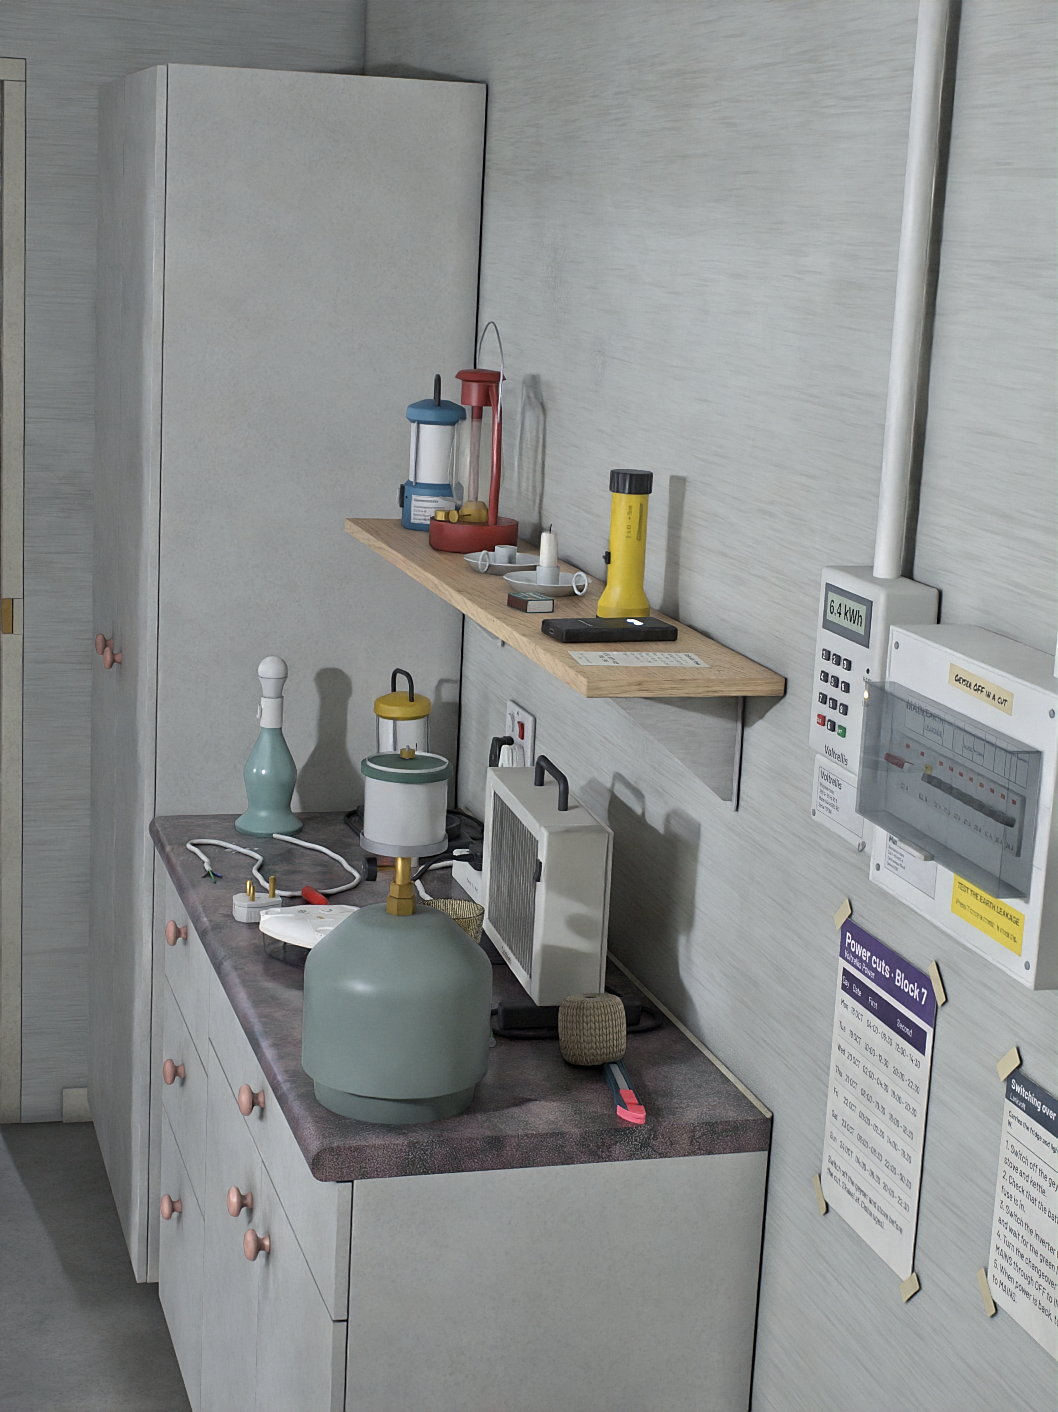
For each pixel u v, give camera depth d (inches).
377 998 93.21
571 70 122.83
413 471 133.49
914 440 84.15
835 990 91.42
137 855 145.66
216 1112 122.92
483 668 141.02
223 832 137.21
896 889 78.78
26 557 171.82
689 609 106.66
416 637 144.40
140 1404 139.83
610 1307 97.37
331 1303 94.18
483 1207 94.74
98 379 164.37
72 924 178.73
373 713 144.68
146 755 141.32
